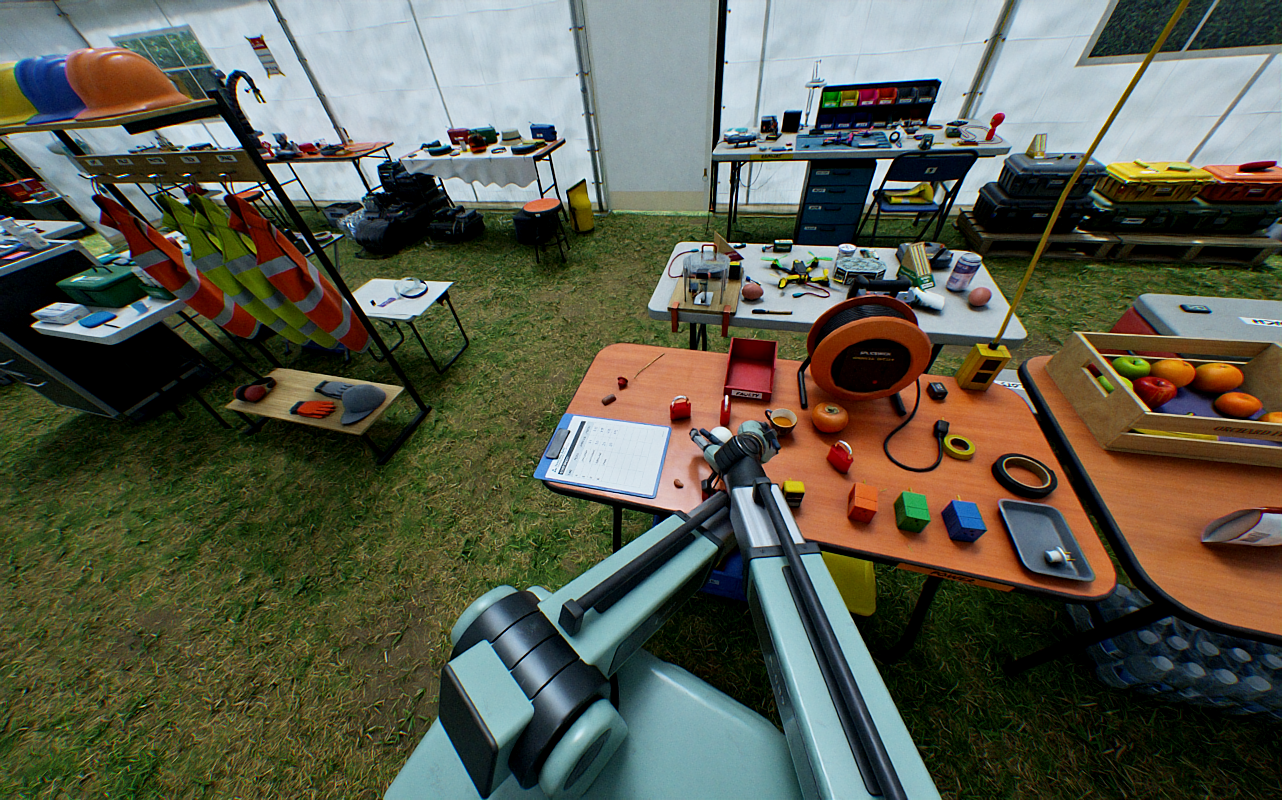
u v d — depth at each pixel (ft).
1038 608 4.446
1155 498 2.756
